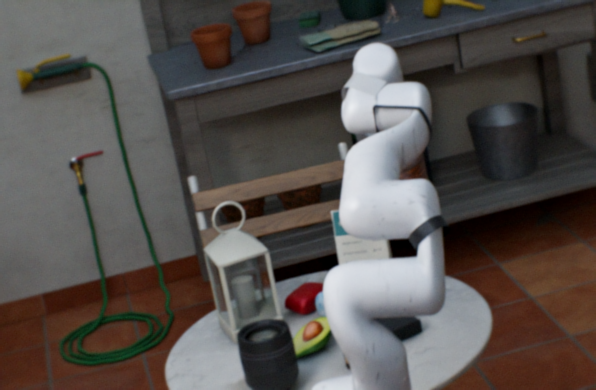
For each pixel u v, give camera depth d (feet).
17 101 15.510
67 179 15.918
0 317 16.229
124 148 15.684
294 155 16.447
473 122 15.983
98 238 16.221
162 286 15.866
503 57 14.526
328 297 6.484
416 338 8.763
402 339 8.746
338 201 11.395
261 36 14.934
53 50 15.424
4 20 15.202
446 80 16.584
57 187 15.920
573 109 17.079
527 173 15.698
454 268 15.499
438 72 16.530
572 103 17.050
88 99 15.684
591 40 14.762
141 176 16.104
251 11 14.763
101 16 15.426
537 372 12.976
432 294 6.414
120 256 16.351
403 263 6.491
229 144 16.224
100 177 15.998
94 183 16.004
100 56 15.562
